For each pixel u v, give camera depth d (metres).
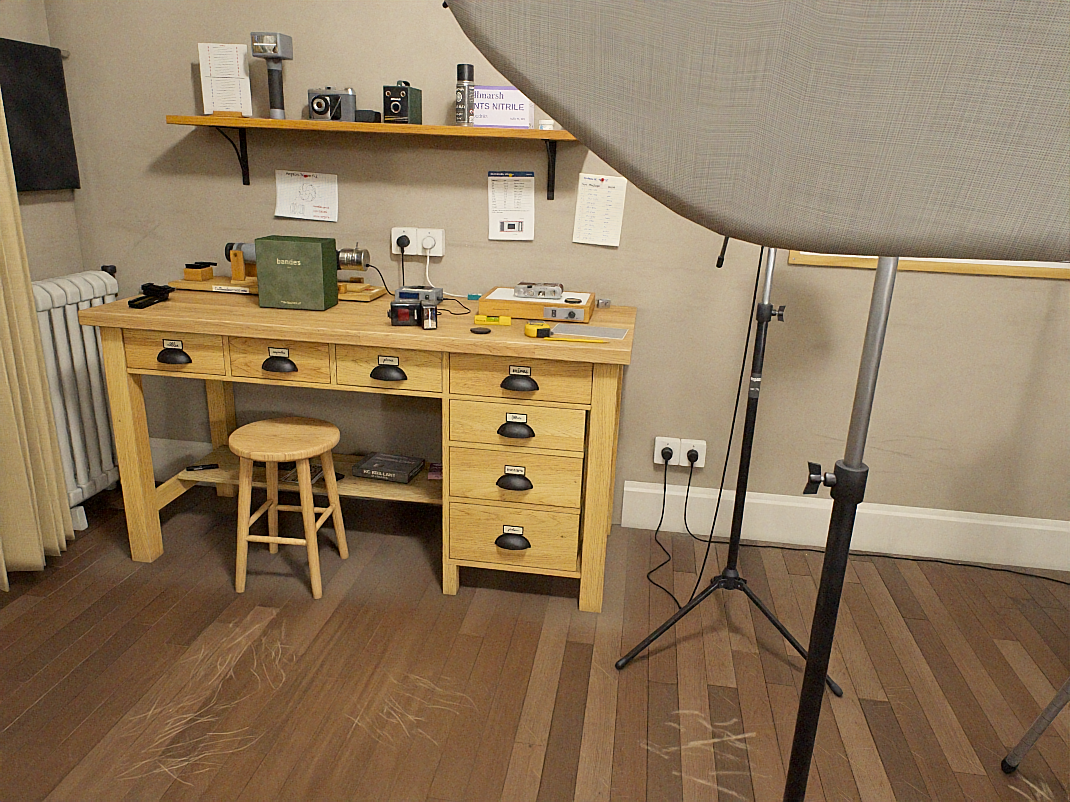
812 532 2.596
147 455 2.276
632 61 0.500
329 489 2.303
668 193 0.546
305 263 2.155
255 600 2.166
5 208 1.964
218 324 2.030
